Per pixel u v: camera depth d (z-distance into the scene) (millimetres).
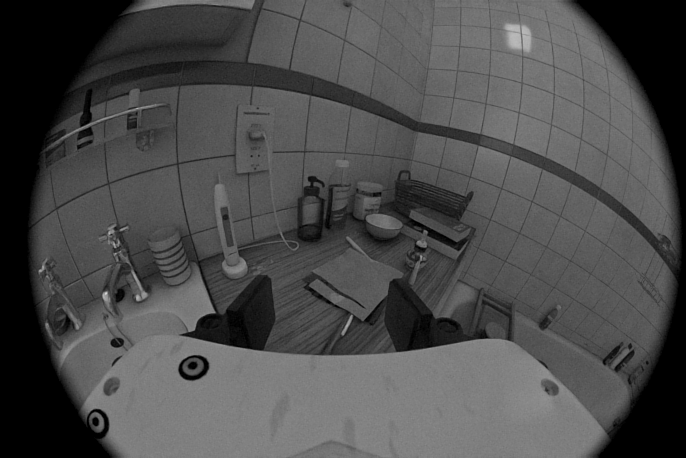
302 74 329
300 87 344
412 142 833
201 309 228
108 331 110
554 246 530
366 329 274
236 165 324
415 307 74
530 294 643
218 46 169
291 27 231
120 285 186
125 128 119
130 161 154
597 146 264
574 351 417
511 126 523
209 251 356
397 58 496
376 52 424
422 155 839
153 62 94
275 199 445
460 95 609
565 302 509
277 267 373
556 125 380
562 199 463
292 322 265
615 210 265
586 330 405
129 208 181
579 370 365
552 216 513
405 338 76
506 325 596
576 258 455
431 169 834
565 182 434
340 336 257
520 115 476
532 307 641
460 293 801
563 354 464
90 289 115
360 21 316
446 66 581
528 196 571
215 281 301
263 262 379
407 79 593
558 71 248
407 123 732
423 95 717
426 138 795
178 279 248
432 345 54
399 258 468
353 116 505
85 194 88
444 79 619
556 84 291
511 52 353
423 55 584
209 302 244
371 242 522
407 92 633
